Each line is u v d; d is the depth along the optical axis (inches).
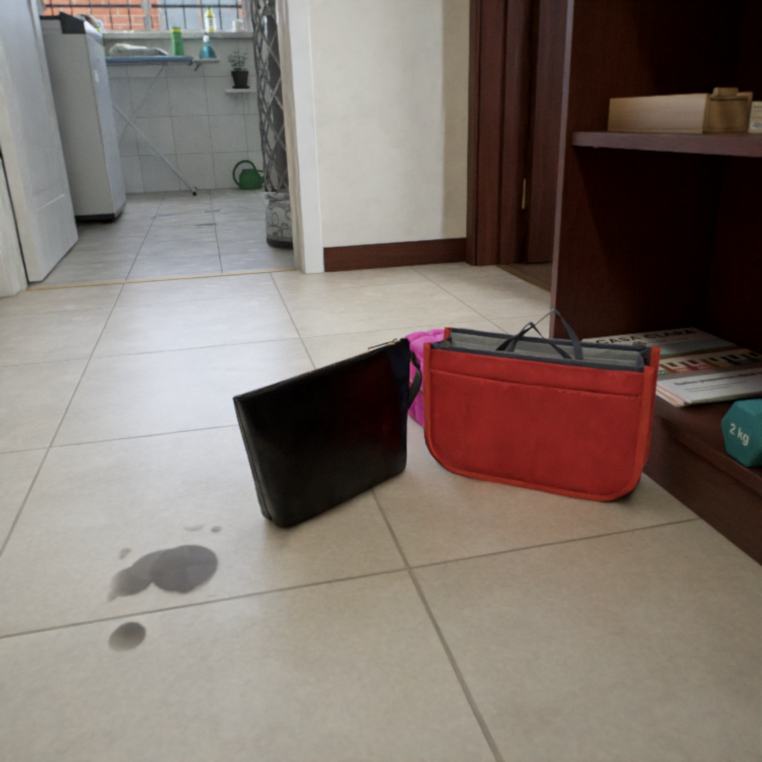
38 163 94.71
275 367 55.48
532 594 28.54
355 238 88.74
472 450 36.94
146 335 64.85
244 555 31.66
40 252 88.71
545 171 85.67
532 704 23.25
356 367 35.16
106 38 179.19
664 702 23.17
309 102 81.55
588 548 31.41
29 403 49.78
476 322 65.75
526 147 86.18
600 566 30.15
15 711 23.60
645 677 24.21
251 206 158.65
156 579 30.08
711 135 31.38
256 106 197.02
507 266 88.66
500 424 35.71
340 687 24.18
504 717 22.78
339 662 25.29
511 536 32.47
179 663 25.47
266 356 58.11
